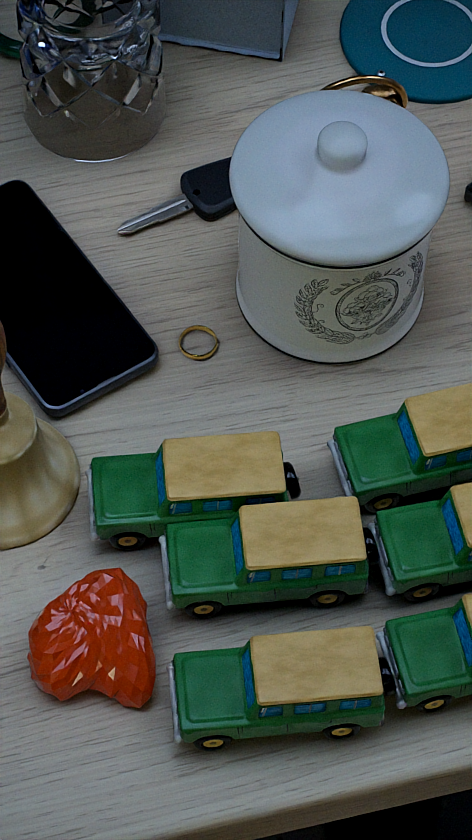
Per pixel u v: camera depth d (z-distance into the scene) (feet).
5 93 3.911
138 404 3.521
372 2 4.039
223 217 3.751
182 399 3.528
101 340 3.552
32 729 3.183
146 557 3.355
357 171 3.333
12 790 3.126
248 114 3.891
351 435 3.378
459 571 3.248
